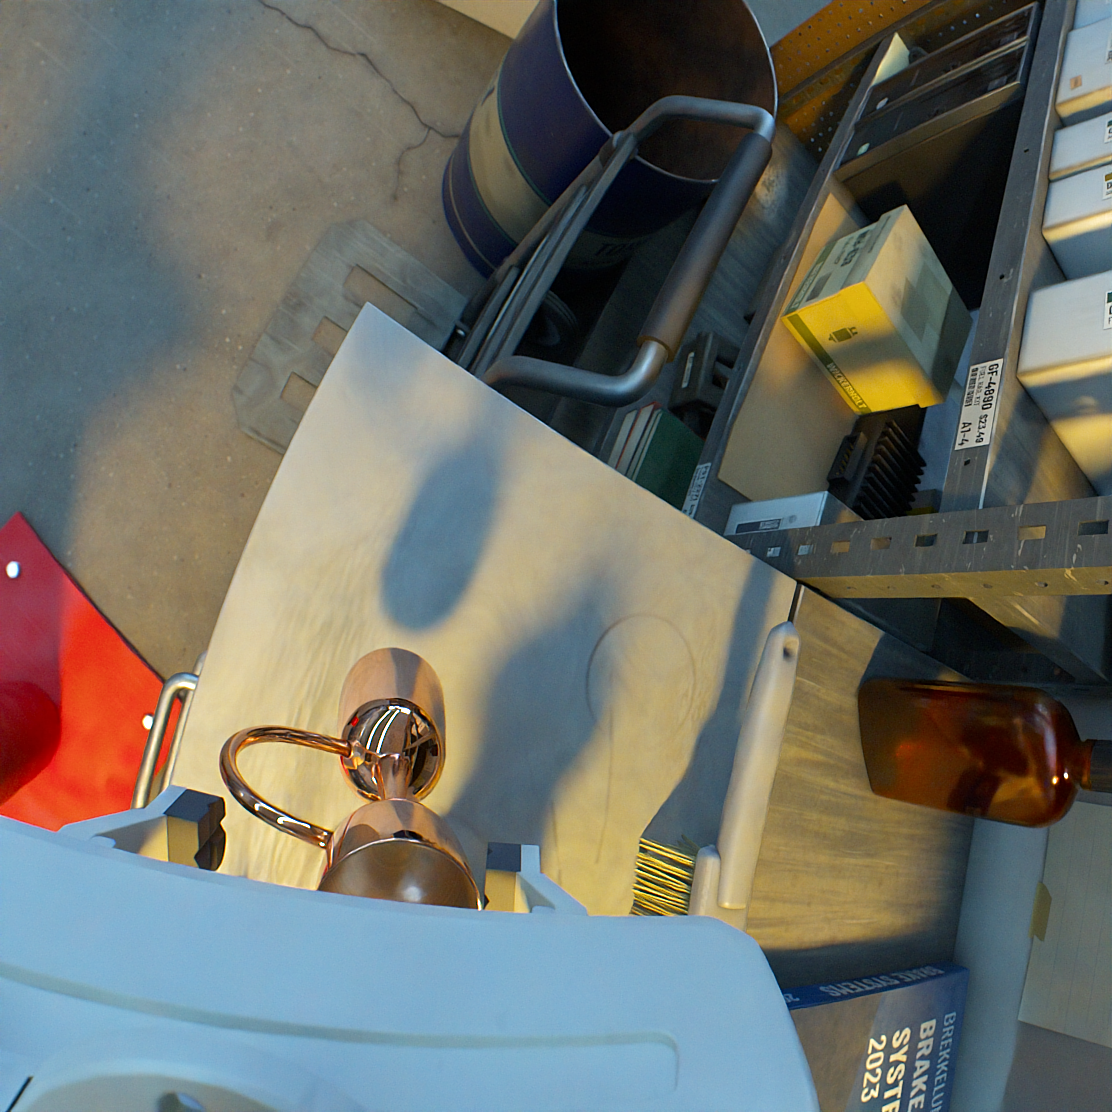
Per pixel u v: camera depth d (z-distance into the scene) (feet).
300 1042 0.165
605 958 0.331
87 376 1.236
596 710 0.985
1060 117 1.840
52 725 0.997
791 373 2.222
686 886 0.983
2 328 0.859
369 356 0.677
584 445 3.498
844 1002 1.299
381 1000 0.211
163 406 1.568
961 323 2.439
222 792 0.462
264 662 0.535
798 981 1.307
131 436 1.436
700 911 0.928
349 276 2.364
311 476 0.606
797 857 1.358
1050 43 1.972
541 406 3.413
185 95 1.459
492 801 0.802
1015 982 1.741
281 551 0.566
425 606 0.746
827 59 3.220
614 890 0.964
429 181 2.711
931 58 2.483
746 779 1.008
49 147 0.921
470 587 0.811
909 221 2.166
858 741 1.576
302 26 1.914
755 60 2.942
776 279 2.243
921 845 1.768
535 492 0.916
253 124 1.799
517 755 0.850
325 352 2.269
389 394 0.706
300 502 0.592
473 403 0.824
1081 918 1.730
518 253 2.344
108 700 1.272
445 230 2.827
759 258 3.449
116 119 1.181
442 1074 0.200
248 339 1.921
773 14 5.140
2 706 0.727
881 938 1.576
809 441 2.288
